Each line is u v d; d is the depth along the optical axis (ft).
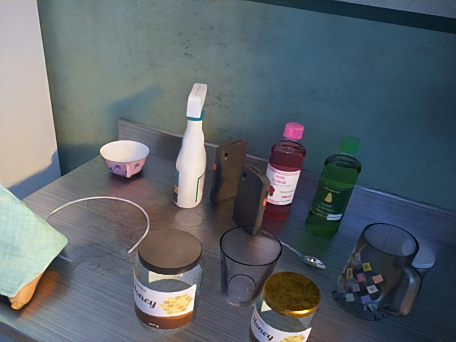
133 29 2.951
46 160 3.730
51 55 3.403
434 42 2.213
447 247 2.696
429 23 2.177
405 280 2.392
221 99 2.940
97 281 2.173
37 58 3.238
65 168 4.077
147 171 3.176
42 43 3.242
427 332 2.080
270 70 2.678
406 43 2.272
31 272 1.977
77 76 3.400
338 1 2.305
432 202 2.672
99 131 3.617
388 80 2.408
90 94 3.441
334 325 2.065
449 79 2.273
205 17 2.680
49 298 2.049
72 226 2.537
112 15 2.965
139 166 3.023
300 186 2.978
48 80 3.562
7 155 3.311
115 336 1.897
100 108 3.474
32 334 1.867
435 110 2.383
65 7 3.101
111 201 2.798
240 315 2.066
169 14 2.776
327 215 2.536
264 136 2.946
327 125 2.705
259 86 2.767
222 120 3.026
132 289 2.148
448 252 2.652
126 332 1.921
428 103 2.380
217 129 3.085
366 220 2.877
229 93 2.889
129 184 2.997
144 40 2.959
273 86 2.725
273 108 2.806
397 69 2.357
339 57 2.457
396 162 2.637
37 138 3.537
